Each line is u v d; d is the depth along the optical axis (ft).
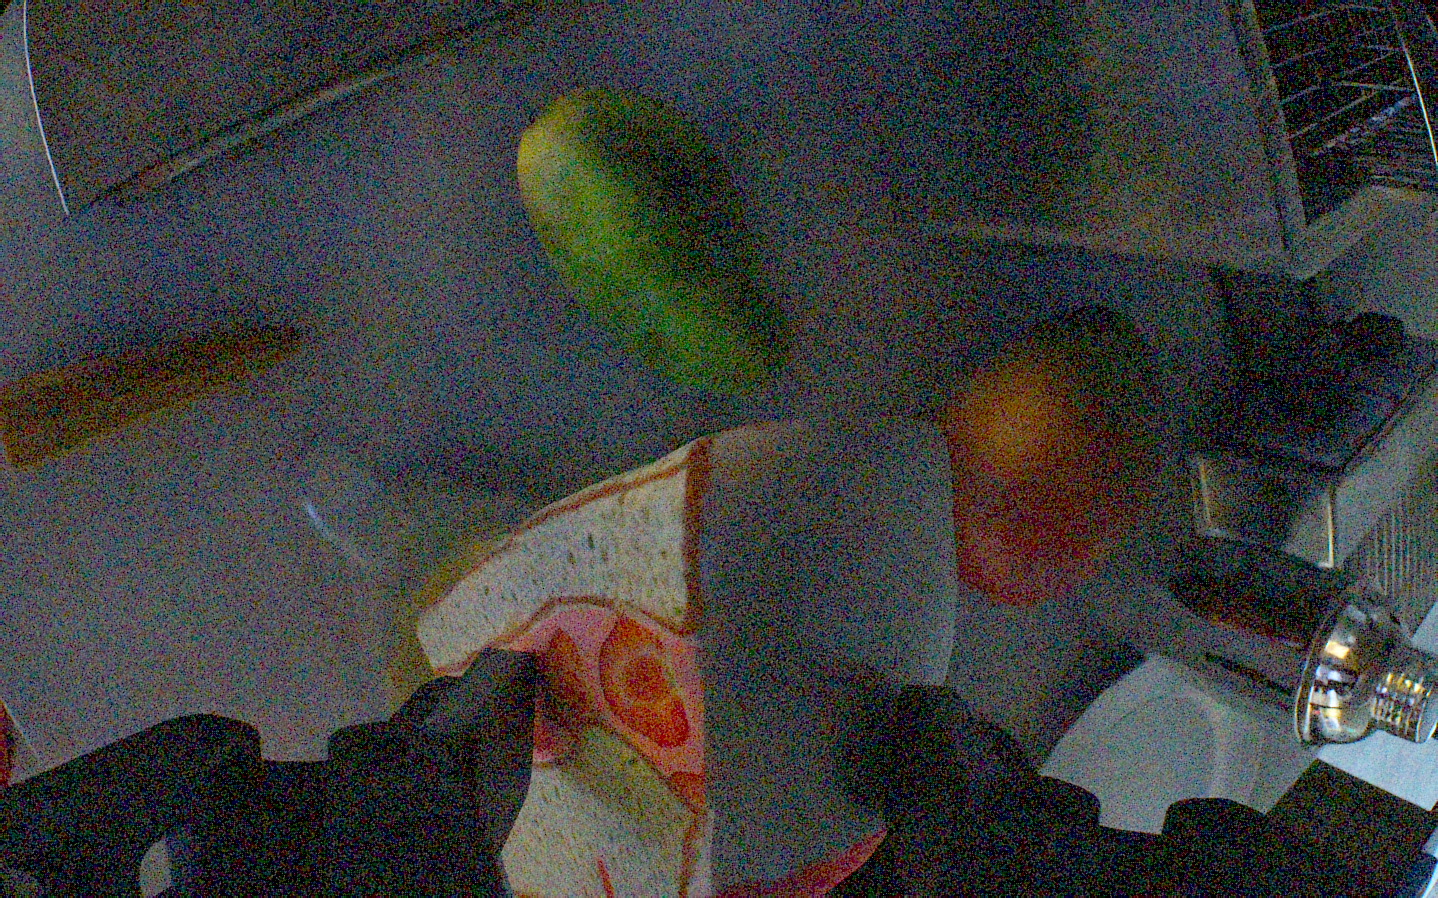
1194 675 1.584
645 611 0.385
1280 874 0.262
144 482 1.138
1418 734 1.224
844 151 1.474
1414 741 1.242
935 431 0.500
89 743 1.154
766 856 0.420
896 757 0.466
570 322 1.347
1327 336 2.137
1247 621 1.473
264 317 1.169
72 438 1.009
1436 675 1.216
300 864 0.307
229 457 1.183
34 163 0.985
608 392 1.392
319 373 1.214
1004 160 1.221
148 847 0.255
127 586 1.150
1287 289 2.043
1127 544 1.773
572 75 1.274
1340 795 5.850
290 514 1.232
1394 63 1.163
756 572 0.377
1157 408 1.462
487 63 1.222
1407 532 2.463
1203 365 1.942
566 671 0.449
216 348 1.096
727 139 1.389
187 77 1.040
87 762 0.270
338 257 1.195
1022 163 1.196
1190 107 0.931
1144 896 0.299
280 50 1.085
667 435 1.444
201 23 1.030
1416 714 1.221
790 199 1.452
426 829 0.240
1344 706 1.318
